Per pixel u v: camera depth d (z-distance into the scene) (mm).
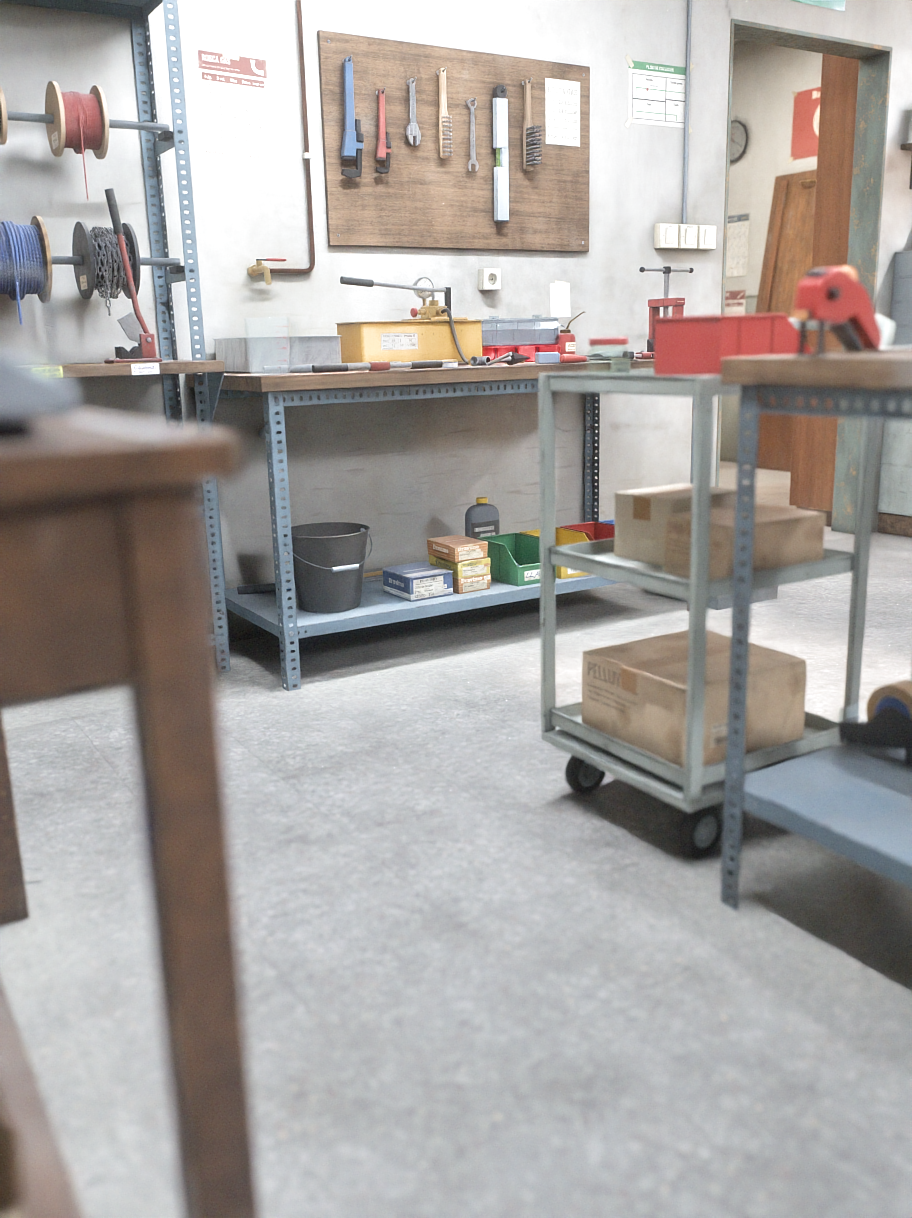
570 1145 1275
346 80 3278
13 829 1773
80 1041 1490
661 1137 1284
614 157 3909
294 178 3303
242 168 3214
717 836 1976
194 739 723
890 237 4764
